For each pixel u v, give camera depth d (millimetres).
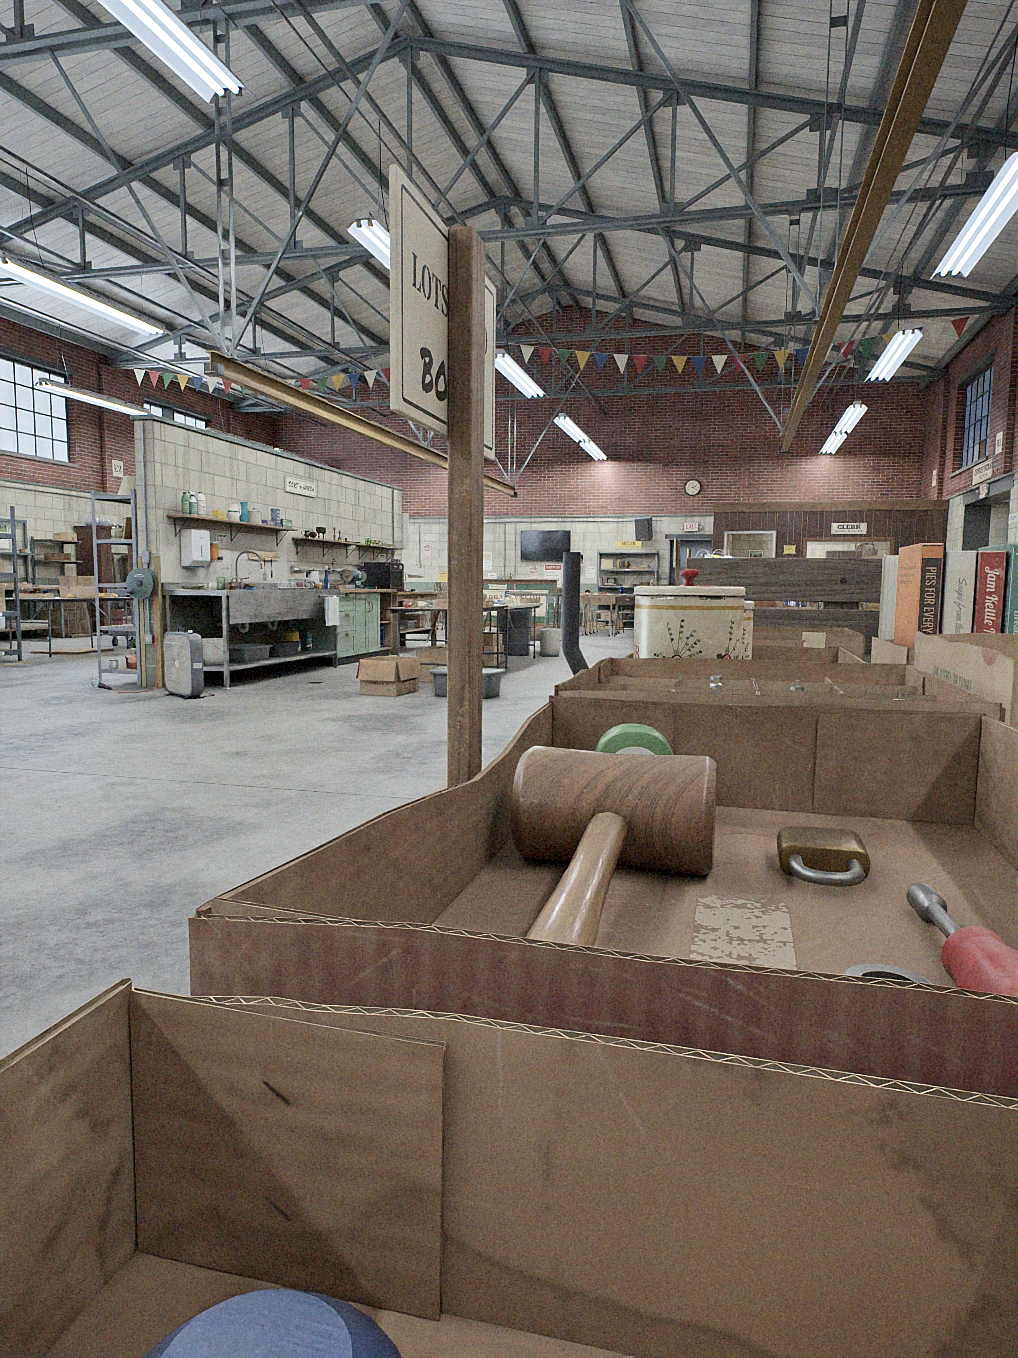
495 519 21407
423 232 552
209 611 8626
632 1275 189
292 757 4850
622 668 1037
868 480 19172
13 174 11067
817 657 1450
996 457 13116
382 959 228
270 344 18289
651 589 1070
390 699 7314
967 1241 171
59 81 9751
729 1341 185
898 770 630
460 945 222
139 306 15253
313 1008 204
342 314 17597
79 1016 201
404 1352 191
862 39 8257
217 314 15956
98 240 12972
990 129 8803
